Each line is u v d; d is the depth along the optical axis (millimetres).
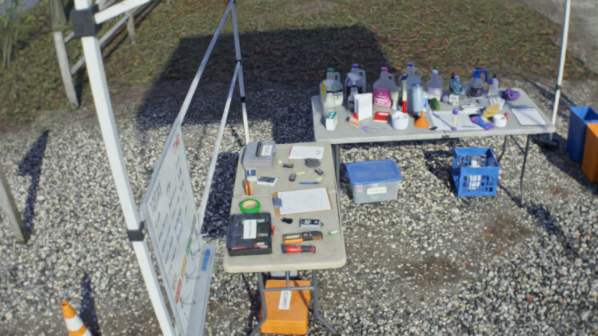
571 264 3327
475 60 6912
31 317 3149
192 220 2177
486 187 4204
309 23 8758
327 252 2558
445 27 8377
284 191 3039
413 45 7480
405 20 8678
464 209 4000
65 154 5196
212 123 5581
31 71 7862
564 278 3209
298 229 2731
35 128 5841
